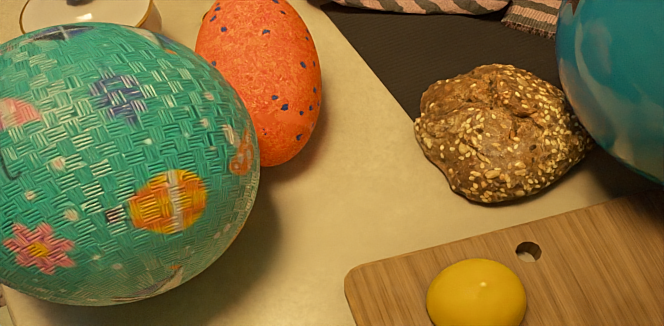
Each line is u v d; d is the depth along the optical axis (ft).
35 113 1.015
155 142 1.054
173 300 1.429
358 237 1.498
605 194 1.536
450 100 1.575
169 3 1.904
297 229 1.512
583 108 1.314
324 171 1.591
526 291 1.356
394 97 1.695
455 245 1.417
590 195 1.536
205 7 1.890
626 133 1.225
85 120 1.020
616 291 1.348
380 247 1.483
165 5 1.901
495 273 1.260
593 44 1.206
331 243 1.492
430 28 1.813
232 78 1.443
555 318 1.323
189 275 1.225
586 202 1.526
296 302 1.421
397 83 1.714
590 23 1.209
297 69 1.471
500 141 1.486
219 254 1.260
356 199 1.549
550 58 1.748
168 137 1.069
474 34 1.798
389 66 1.745
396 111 1.677
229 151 1.157
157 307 1.421
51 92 1.028
